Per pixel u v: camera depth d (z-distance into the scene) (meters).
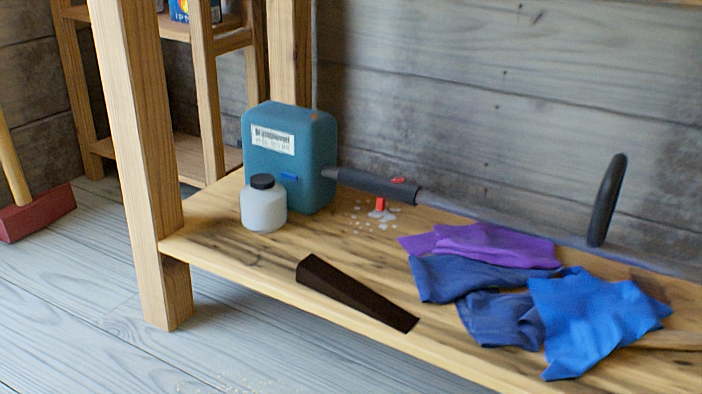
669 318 0.934
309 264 0.974
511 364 0.839
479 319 0.905
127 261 1.421
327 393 1.071
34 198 1.528
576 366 0.830
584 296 0.957
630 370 0.835
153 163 1.039
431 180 1.439
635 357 0.857
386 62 1.375
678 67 1.079
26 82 1.575
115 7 0.904
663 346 0.860
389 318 0.907
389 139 1.455
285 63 1.350
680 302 0.970
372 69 1.413
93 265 1.405
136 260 1.155
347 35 1.400
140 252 1.137
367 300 0.930
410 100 1.382
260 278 1.004
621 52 1.117
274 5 1.303
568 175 1.262
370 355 1.156
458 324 0.911
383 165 1.494
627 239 1.252
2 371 1.108
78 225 1.560
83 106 1.675
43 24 1.575
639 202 1.209
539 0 1.154
